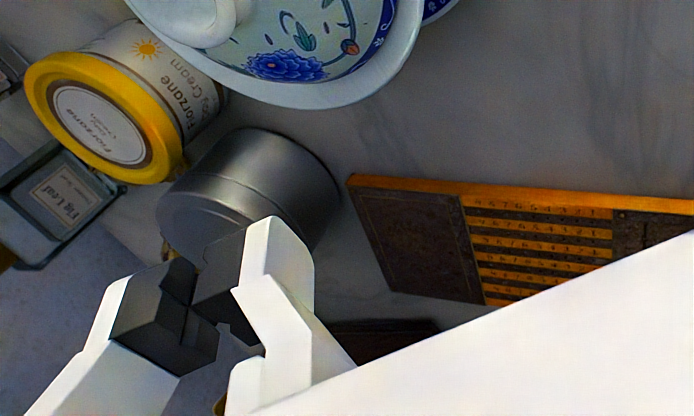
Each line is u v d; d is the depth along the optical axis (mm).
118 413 98
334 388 66
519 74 225
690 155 229
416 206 283
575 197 256
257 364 81
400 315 385
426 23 207
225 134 295
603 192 256
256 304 91
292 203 272
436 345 66
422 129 261
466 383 61
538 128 241
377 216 298
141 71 235
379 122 265
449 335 67
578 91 223
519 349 61
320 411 64
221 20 123
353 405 63
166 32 131
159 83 239
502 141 252
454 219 282
